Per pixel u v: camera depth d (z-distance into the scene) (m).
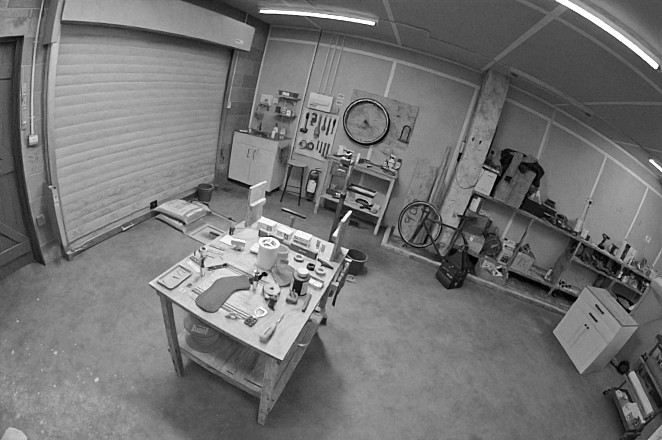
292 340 1.099
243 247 1.603
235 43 2.889
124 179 2.451
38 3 0.818
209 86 3.170
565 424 1.506
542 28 1.222
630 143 2.173
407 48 3.325
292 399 1.598
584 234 3.199
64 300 1.578
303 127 4.172
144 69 2.144
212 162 3.864
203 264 1.262
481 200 3.493
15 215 1.434
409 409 1.674
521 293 3.461
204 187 3.767
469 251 3.706
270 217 3.778
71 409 0.954
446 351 2.264
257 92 4.246
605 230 3.125
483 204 3.781
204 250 1.379
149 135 2.578
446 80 3.332
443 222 3.754
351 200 4.225
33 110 1.243
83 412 0.984
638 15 0.469
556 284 3.446
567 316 2.591
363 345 2.172
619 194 2.850
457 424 1.578
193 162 3.466
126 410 1.140
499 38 1.780
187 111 2.998
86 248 2.154
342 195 2.777
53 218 1.663
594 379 2.003
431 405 1.722
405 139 3.820
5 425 0.579
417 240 4.110
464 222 3.558
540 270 3.742
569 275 3.602
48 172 1.565
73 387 1.077
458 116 3.466
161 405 1.271
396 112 3.717
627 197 2.795
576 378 2.030
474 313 2.866
